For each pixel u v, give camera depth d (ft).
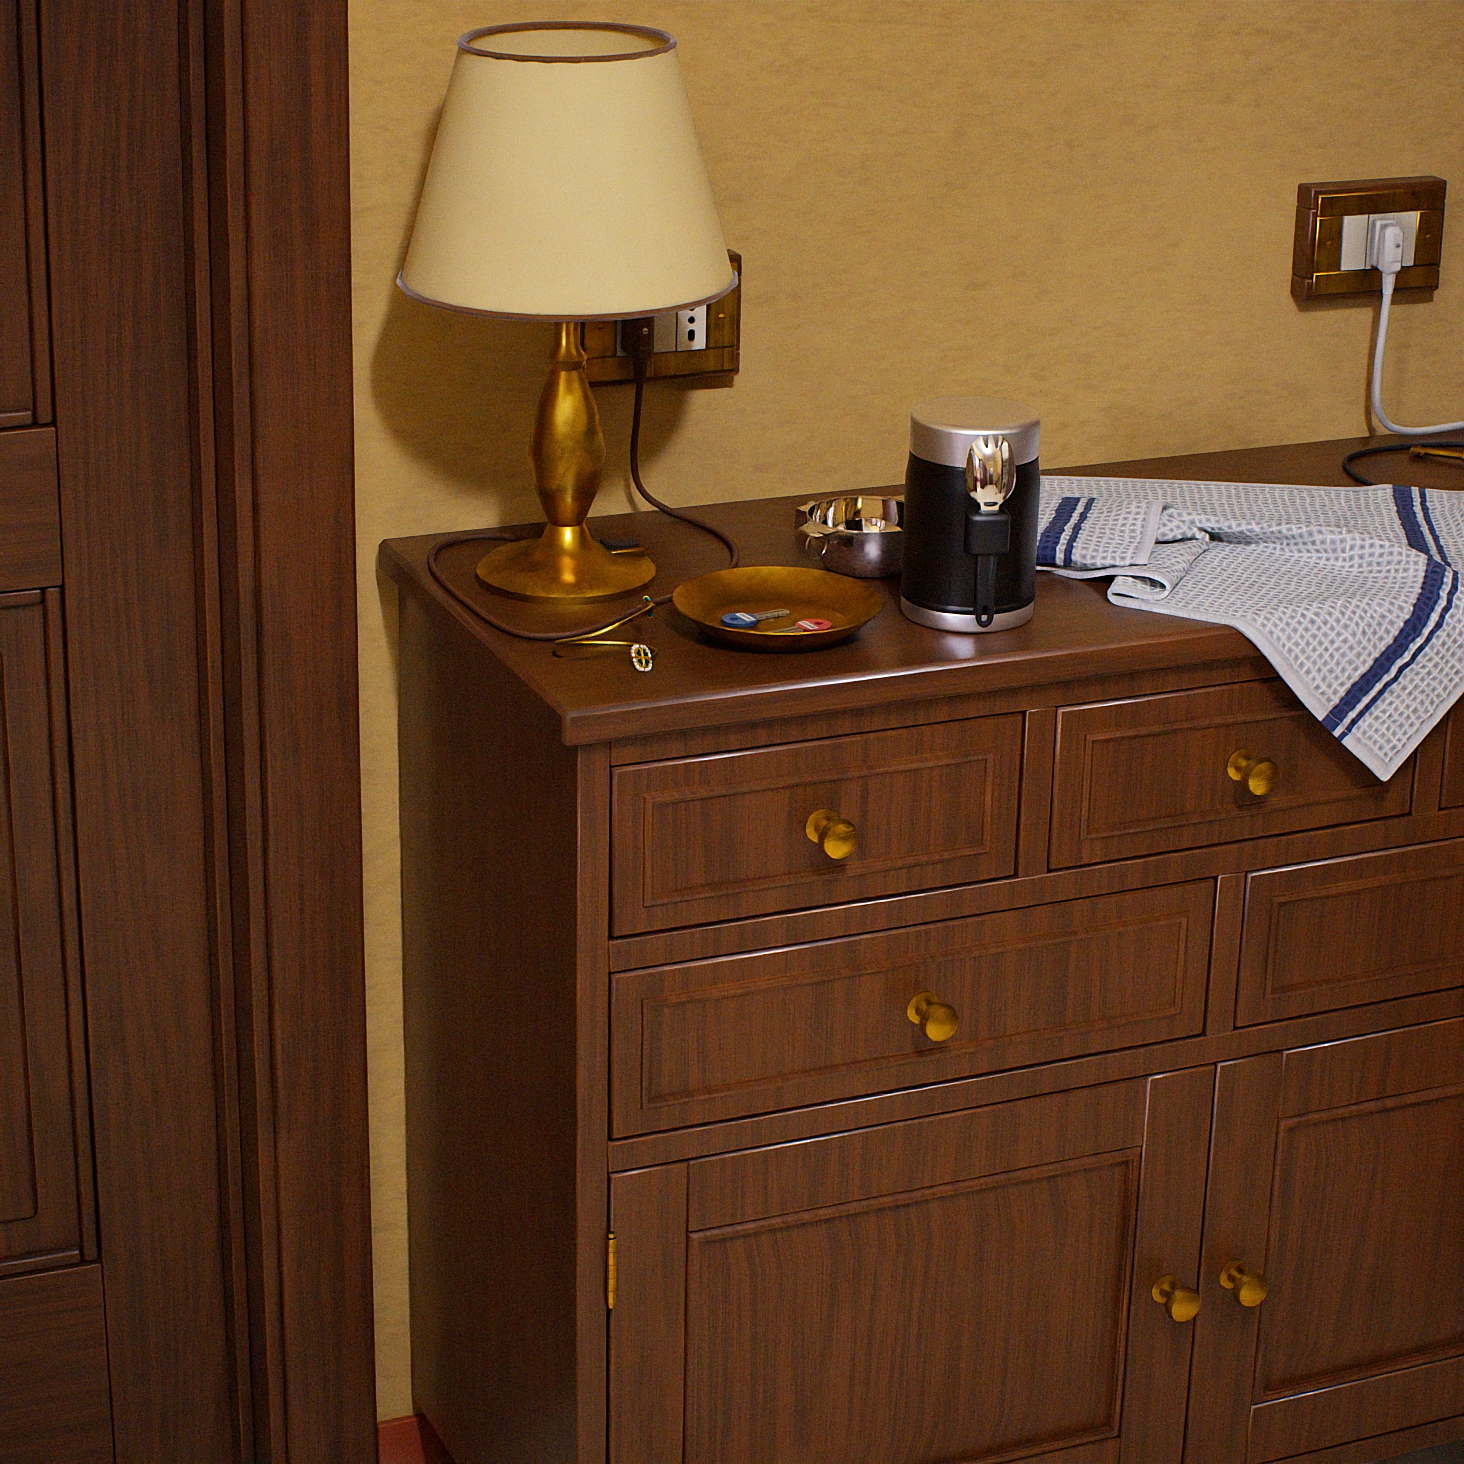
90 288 7.940
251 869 8.315
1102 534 7.994
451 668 7.872
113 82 7.798
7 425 7.982
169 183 7.930
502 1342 8.168
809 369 8.454
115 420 8.071
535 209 7.262
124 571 8.206
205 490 8.113
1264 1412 8.535
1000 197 8.502
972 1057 7.807
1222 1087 8.125
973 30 8.319
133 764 8.380
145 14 7.773
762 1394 7.905
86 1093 8.639
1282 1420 8.569
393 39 7.759
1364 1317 8.569
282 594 8.058
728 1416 7.894
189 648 8.337
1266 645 7.649
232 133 7.686
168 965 8.597
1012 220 8.536
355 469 8.075
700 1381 7.842
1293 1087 8.212
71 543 8.130
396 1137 8.723
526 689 7.249
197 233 7.895
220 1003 8.585
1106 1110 8.011
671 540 8.141
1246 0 8.587
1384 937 8.168
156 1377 8.980
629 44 7.641
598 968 7.342
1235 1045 8.098
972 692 7.432
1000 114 8.425
